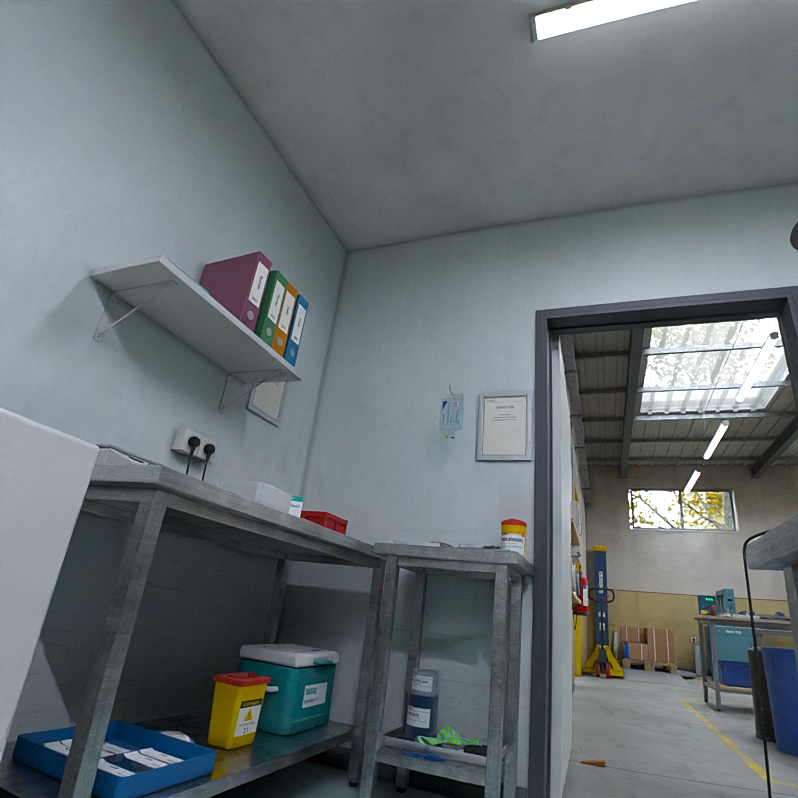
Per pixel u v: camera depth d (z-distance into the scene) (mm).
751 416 7536
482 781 1434
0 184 1268
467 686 1924
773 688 3059
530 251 2669
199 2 1858
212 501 1129
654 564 9712
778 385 6538
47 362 1378
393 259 3000
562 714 1954
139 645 1610
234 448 2103
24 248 1326
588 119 2147
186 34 1915
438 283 2801
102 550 1509
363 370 2737
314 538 1566
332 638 2191
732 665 4732
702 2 1664
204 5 1867
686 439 8807
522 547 1953
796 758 2784
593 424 8794
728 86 1924
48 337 1383
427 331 2692
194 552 1863
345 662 2127
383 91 2139
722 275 2234
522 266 2647
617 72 1939
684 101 2010
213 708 1426
